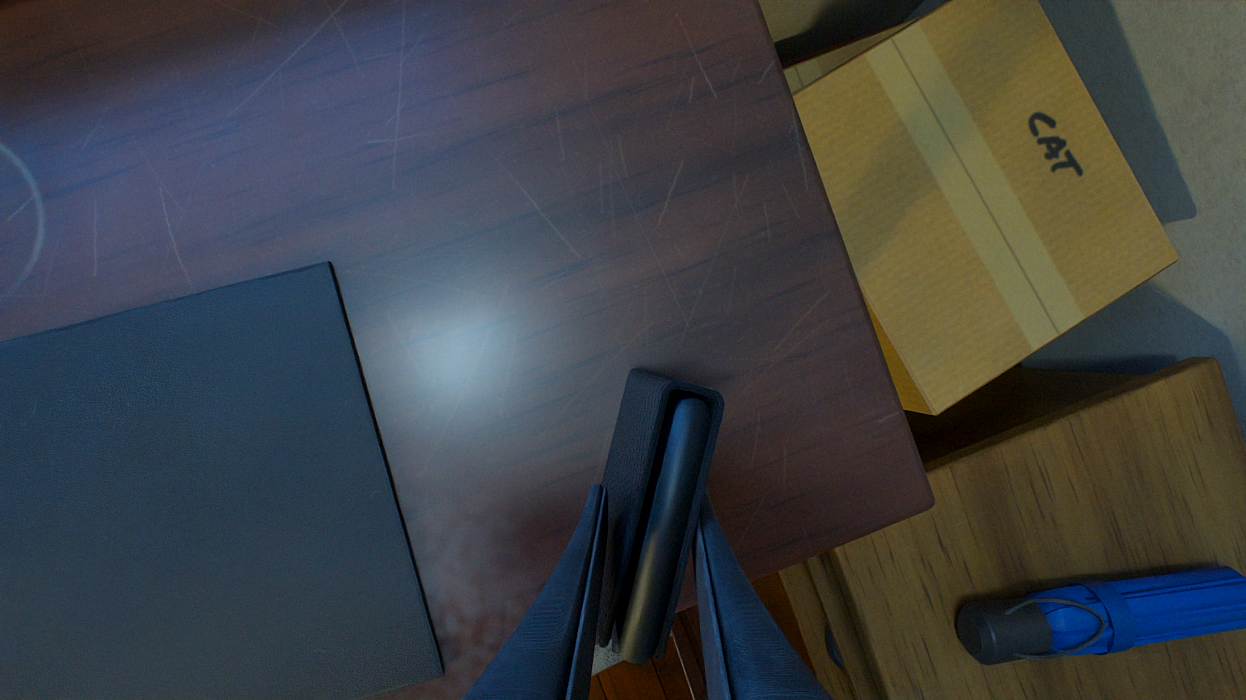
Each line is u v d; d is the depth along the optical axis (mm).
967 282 511
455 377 242
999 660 489
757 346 251
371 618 238
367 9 238
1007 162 512
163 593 232
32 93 229
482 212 242
